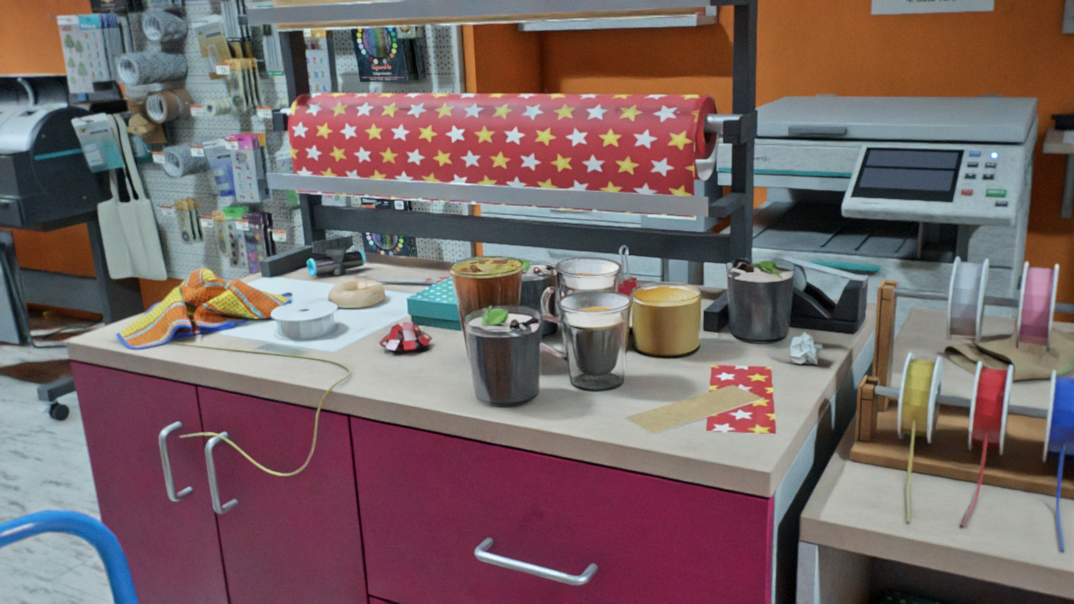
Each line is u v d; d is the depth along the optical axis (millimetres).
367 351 1262
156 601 1427
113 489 1401
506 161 1411
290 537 1244
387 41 2717
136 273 3507
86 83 3245
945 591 1227
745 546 931
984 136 1919
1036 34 2434
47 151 3206
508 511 1060
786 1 2696
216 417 1249
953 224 1972
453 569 1123
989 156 1872
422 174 1489
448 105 1454
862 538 894
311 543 1228
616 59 2980
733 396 1064
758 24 2749
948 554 859
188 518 1336
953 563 859
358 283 1488
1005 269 1876
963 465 969
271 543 1266
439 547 1124
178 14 3175
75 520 1062
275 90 3098
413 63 2768
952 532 877
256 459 1234
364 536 1179
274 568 1277
